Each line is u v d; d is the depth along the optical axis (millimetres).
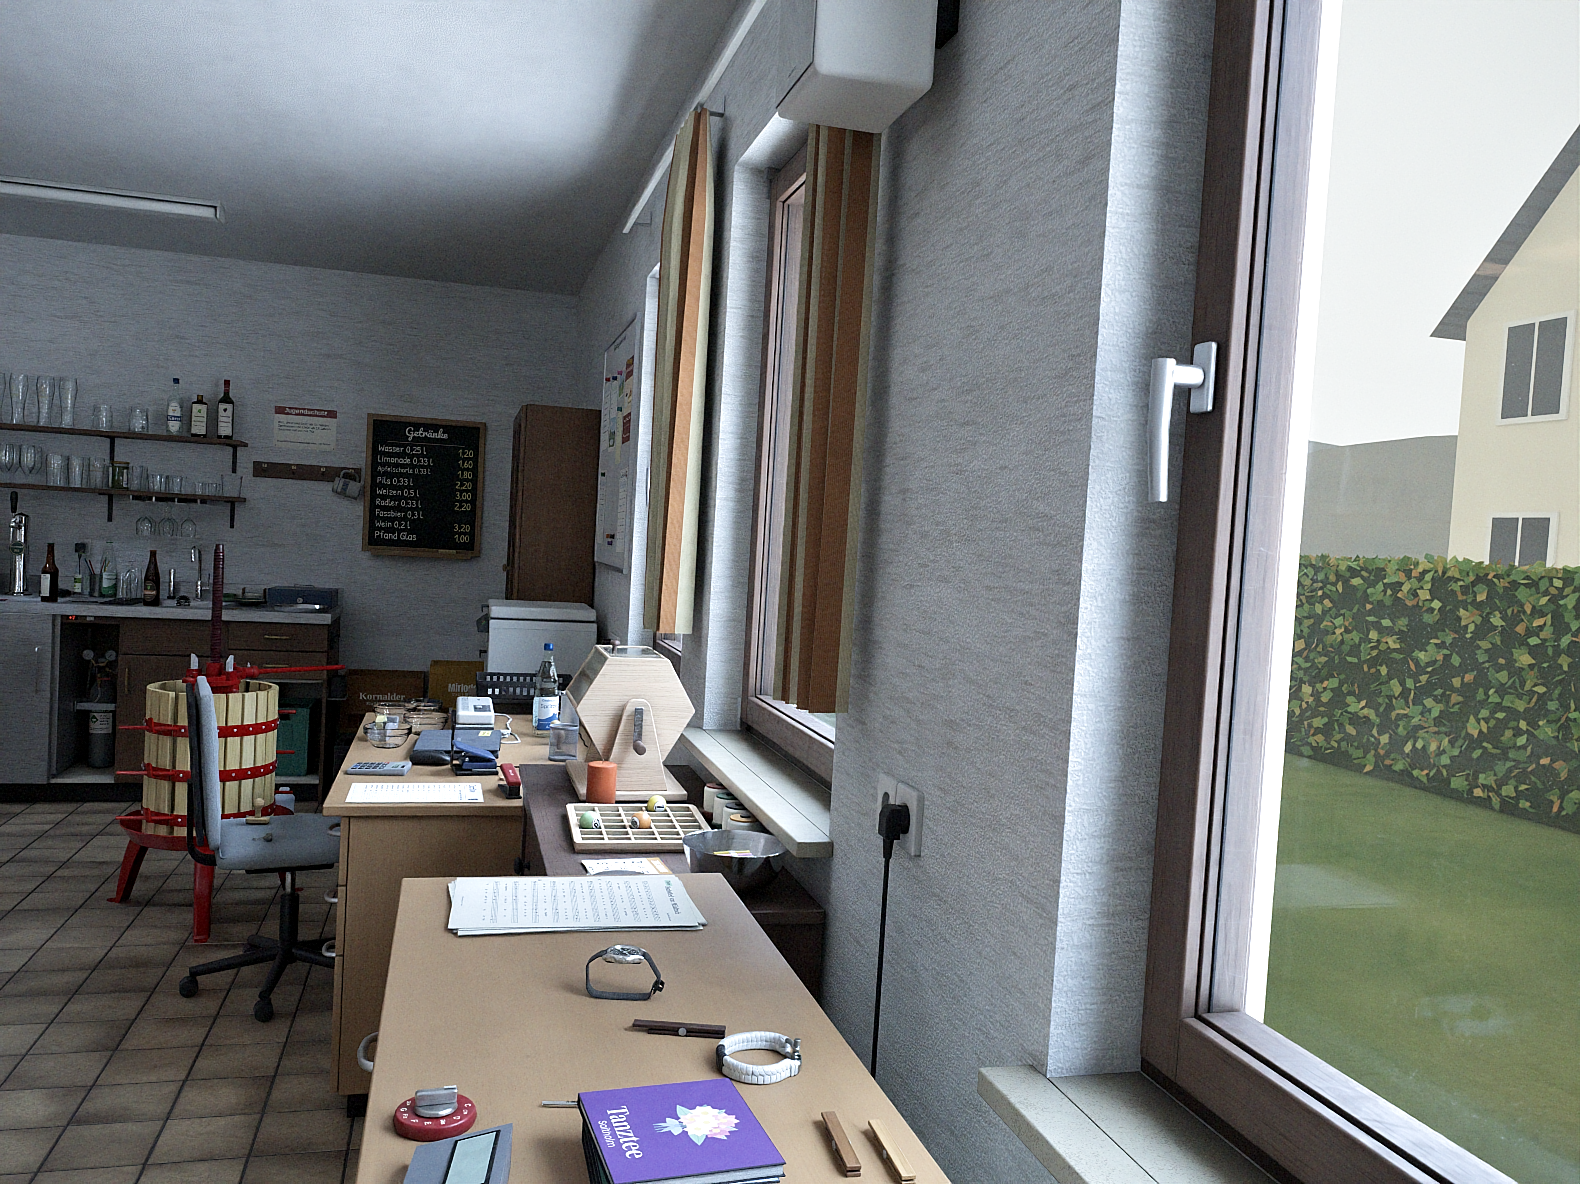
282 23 3164
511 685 4563
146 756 4122
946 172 1555
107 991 3520
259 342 6276
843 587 1709
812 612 1721
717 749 2613
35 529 6055
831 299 1701
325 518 6409
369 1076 2865
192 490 6233
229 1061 3123
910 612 1607
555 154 4146
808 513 1718
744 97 2750
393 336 6446
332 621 6027
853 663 1825
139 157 4480
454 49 3271
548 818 2335
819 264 1743
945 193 1555
